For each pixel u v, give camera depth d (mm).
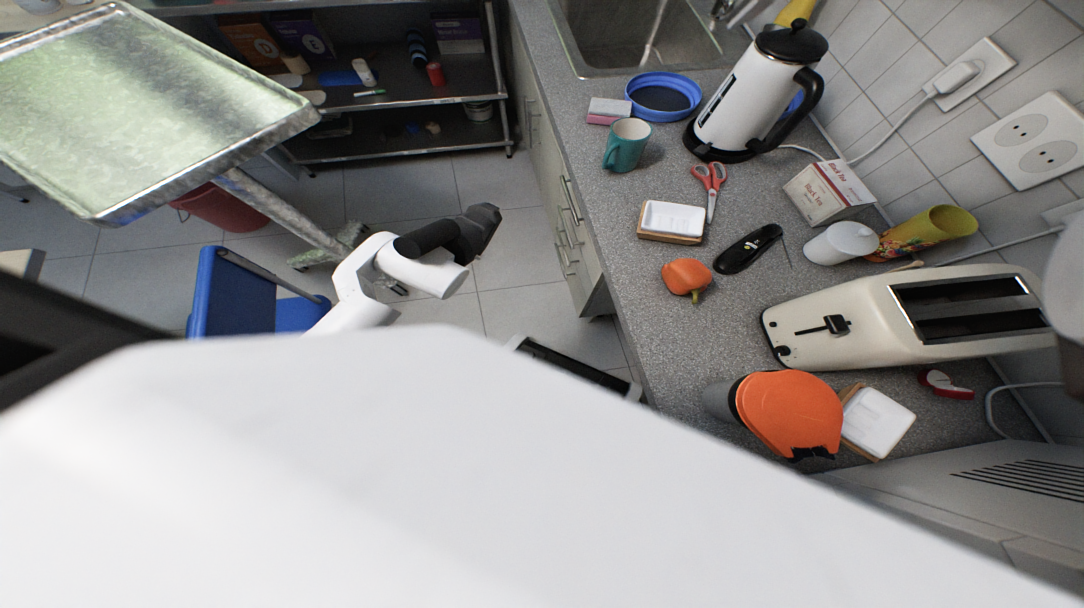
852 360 425
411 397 57
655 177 685
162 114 640
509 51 1420
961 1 494
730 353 554
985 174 513
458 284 423
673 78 764
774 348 541
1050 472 376
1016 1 447
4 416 73
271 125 615
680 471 62
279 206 1013
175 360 53
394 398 55
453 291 428
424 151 1643
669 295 590
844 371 548
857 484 421
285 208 1034
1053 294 138
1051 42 428
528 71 1105
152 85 667
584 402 72
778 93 553
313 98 1353
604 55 1075
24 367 85
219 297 632
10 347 82
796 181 648
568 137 719
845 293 415
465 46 1447
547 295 1516
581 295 1136
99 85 664
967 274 404
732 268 588
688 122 744
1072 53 415
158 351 58
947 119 539
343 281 354
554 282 1540
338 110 1355
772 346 545
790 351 508
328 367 57
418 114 1714
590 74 789
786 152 719
